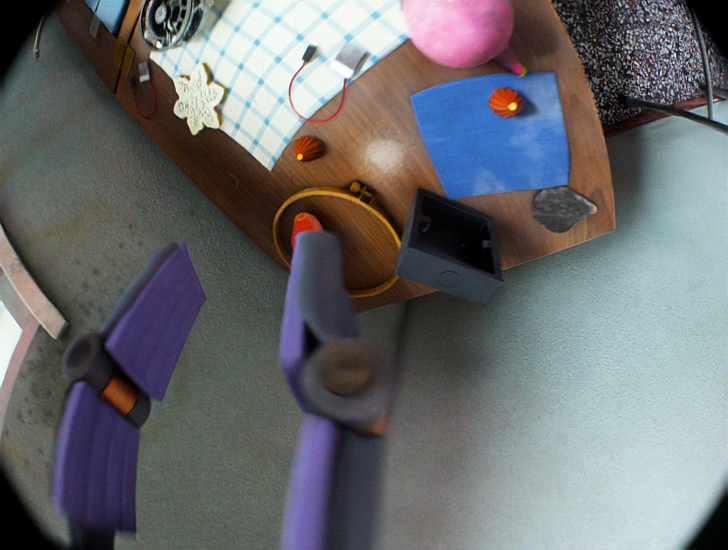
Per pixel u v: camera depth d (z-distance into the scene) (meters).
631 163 0.450
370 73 0.173
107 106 0.213
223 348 0.334
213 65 0.174
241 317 0.373
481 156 0.203
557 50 0.112
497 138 0.187
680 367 0.180
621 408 0.239
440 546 0.271
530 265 0.557
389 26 0.139
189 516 0.185
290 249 0.356
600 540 0.117
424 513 0.338
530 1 0.090
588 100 0.130
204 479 0.232
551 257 0.525
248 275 0.404
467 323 0.585
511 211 0.236
